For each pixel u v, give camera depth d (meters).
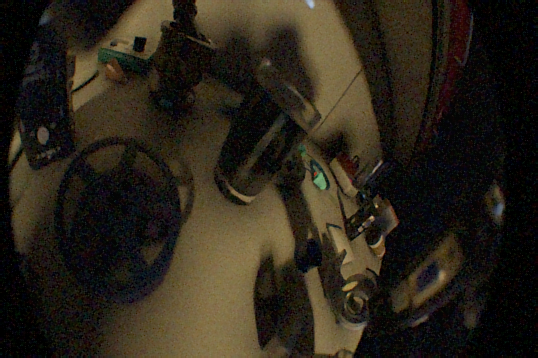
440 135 1.046
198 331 0.073
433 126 0.296
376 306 0.057
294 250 0.180
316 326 0.127
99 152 0.081
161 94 0.158
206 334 0.075
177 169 0.137
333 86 0.478
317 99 0.502
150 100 0.157
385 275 1.626
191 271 0.096
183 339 0.064
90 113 0.083
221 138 0.214
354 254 0.297
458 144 0.719
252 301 0.111
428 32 0.113
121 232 0.053
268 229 0.173
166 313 0.067
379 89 0.544
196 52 0.140
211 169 0.168
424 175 1.316
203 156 0.171
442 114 0.273
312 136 0.630
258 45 0.328
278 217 0.197
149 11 0.178
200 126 0.198
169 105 0.165
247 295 0.111
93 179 0.051
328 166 0.596
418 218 1.335
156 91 0.155
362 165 1.073
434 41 0.105
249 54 0.338
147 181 0.105
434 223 1.068
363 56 0.407
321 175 0.340
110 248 0.056
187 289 0.086
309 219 0.247
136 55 0.147
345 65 0.425
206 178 0.156
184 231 0.110
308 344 0.109
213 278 0.103
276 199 0.217
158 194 0.081
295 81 0.430
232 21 0.269
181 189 0.128
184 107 0.183
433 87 0.202
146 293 0.064
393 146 1.081
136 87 0.150
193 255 0.104
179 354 0.056
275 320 0.110
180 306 0.076
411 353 0.571
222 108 0.270
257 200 0.190
